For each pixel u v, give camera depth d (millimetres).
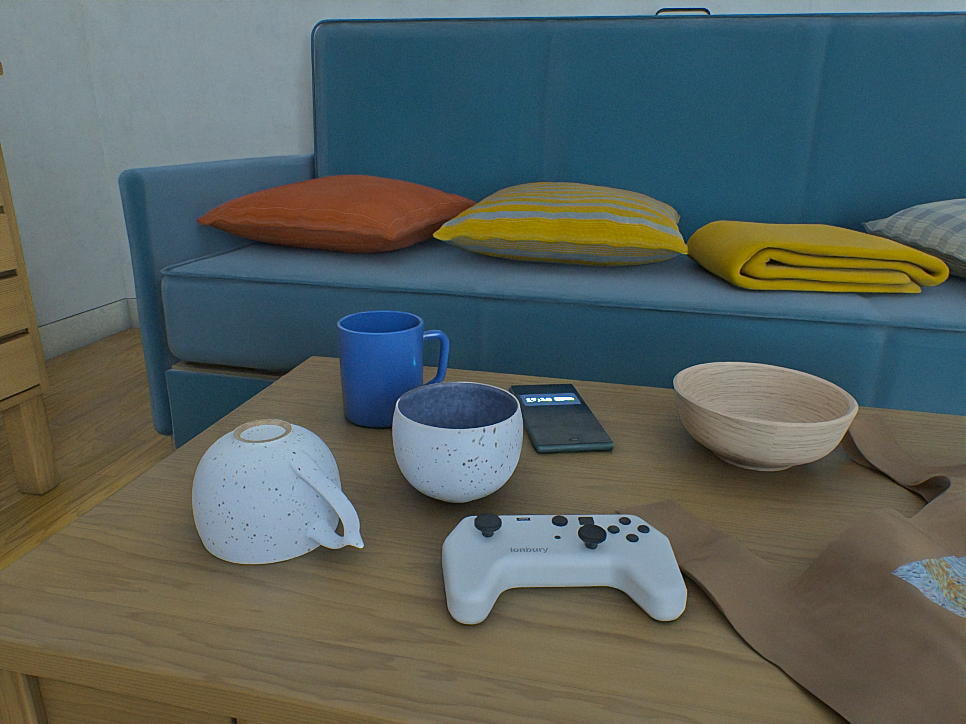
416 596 420
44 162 1996
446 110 1712
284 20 1958
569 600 419
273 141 2079
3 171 1171
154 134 2156
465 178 1739
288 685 352
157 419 1374
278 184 1702
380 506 518
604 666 369
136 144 2180
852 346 1020
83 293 2182
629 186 1658
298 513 445
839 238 1209
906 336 1004
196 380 1300
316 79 1773
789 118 1551
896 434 659
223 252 1450
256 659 369
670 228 1187
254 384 1275
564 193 1333
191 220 1379
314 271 1243
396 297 1159
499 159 1709
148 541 470
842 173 1554
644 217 1202
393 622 398
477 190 1739
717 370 659
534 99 1656
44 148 1992
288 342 1225
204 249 1430
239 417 668
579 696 349
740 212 1624
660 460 598
